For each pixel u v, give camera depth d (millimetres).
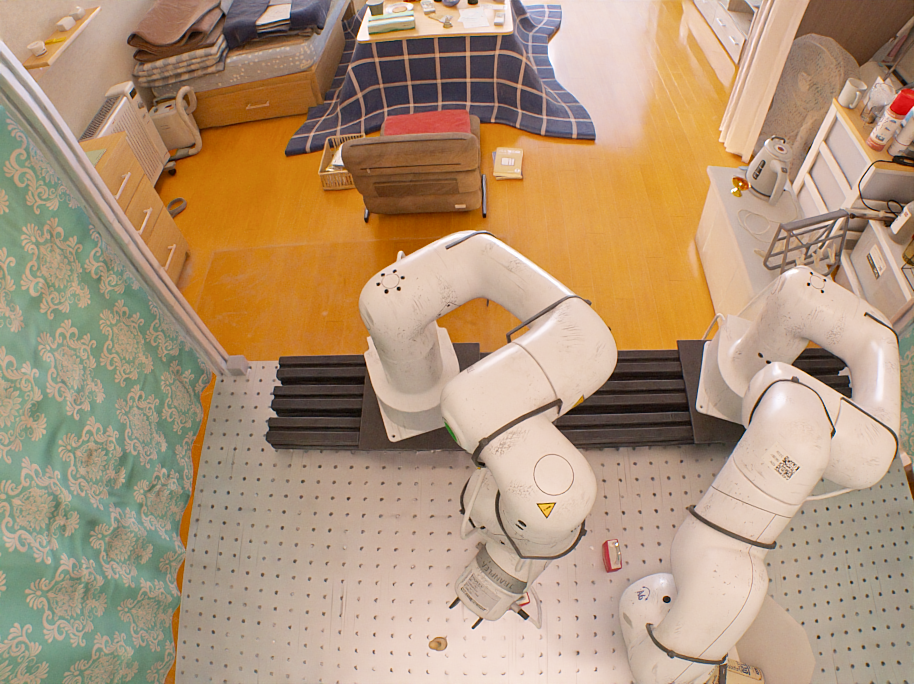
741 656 643
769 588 695
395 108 2559
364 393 843
